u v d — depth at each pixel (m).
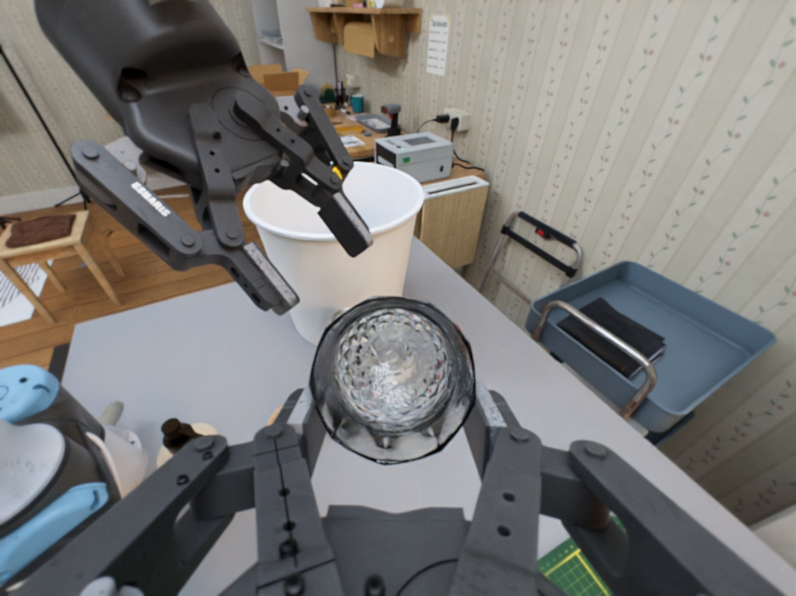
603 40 0.950
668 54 0.835
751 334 0.801
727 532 0.445
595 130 1.039
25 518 0.278
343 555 0.067
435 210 1.318
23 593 0.059
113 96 0.152
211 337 0.705
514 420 0.118
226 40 0.168
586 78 1.019
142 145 0.154
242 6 2.817
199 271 2.266
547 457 0.099
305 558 0.058
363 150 1.465
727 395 0.935
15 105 2.564
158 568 0.076
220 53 0.171
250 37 2.954
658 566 0.069
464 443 0.535
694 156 0.848
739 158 0.778
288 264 0.539
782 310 0.788
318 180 0.202
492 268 1.554
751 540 0.438
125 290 2.114
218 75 0.180
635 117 0.936
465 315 0.756
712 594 0.059
